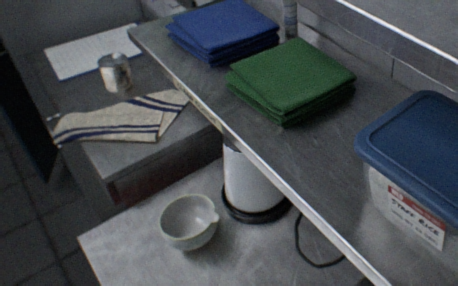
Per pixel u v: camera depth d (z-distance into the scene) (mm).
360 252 491
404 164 459
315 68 716
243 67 711
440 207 419
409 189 438
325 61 731
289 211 1076
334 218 526
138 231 1019
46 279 1834
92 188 1921
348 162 598
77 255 1924
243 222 1042
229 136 651
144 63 1416
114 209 2058
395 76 754
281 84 679
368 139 484
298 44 769
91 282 1830
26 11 1433
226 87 720
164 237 935
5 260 1895
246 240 1009
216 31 799
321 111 680
